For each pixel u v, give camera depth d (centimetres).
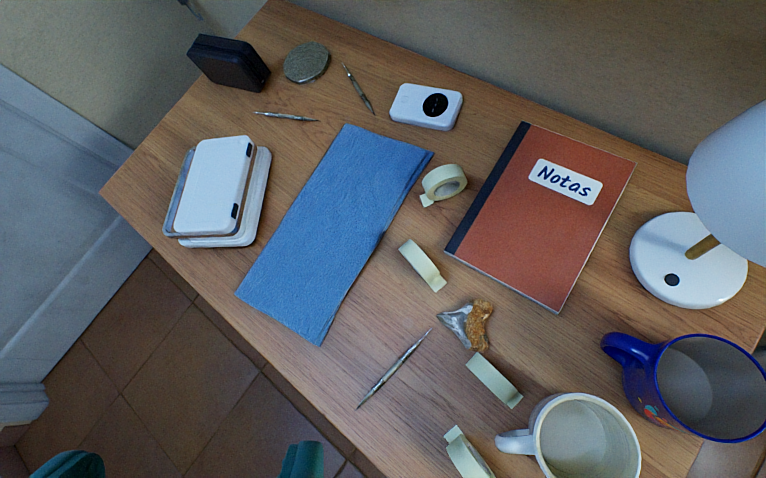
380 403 48.2
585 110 54.2
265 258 58.2
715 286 42.5
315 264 55.8
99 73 112.7
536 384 44.9
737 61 36.6
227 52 65.4
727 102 40.5
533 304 47.9
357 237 55.5
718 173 27.5
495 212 51.8
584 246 47.6
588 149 51.6
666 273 44.0
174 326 152.0
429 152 58.0
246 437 130.4
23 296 135.7
